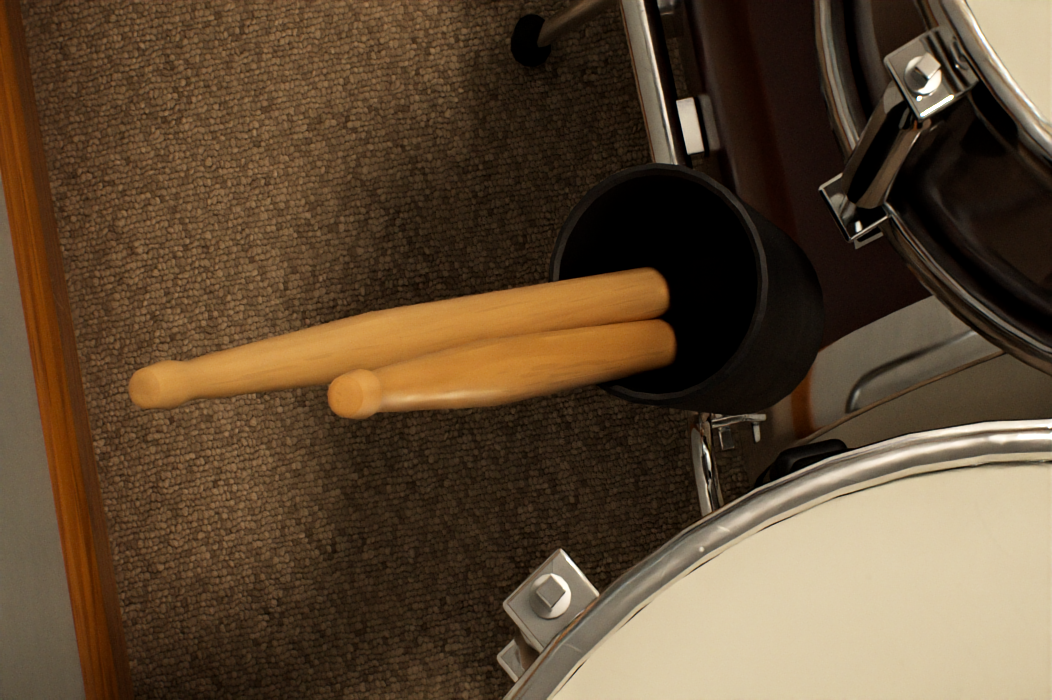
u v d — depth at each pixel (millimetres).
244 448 1339
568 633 622
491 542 1333
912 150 781
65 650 1184
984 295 858
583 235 752
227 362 543
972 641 633
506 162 1373
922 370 991
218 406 1343
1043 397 1142
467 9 1389
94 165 1366
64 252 1356
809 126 1047
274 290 1356
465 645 1322
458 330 638
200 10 1384
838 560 636
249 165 1368
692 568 629
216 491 1334
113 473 1334
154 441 1338
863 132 800
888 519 639
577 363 655
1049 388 1123
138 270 1356
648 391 771
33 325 1262
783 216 1068
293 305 1354
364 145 1372
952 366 982
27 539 1124
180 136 1370
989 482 641
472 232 1365
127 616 1320
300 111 1375
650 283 761
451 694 1317
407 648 1321
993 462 641
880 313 1019
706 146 1145
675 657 631
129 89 1375
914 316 994
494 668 1320
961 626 634
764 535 637
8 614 1027
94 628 1237
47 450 1250
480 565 1331
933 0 725
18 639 1041
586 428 1346
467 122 1376
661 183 752
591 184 1372
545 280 1361
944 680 631
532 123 1377
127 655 1314
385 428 1343
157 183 1365
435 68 1382
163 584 1324
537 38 1345
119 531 1329
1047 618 635
